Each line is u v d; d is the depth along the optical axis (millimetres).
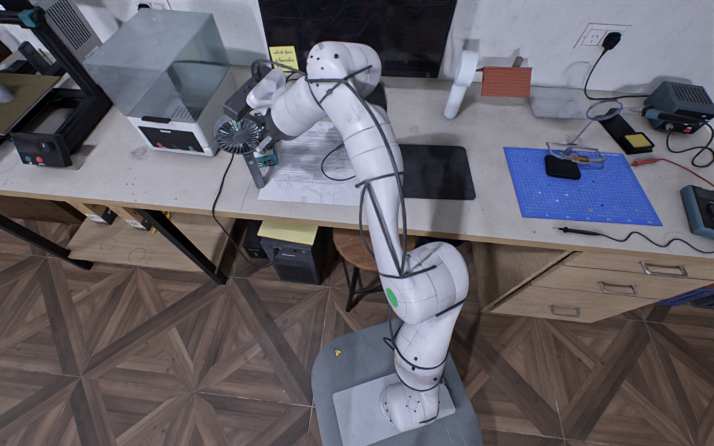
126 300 1382
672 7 809
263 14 782
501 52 956
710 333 1323
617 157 853
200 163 834
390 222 382
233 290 1411
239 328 1320
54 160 771
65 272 1453
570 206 762
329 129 910
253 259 1496
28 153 768
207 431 1123
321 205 762
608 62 947
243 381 1211
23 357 1252
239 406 1166
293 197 774
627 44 898
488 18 879
